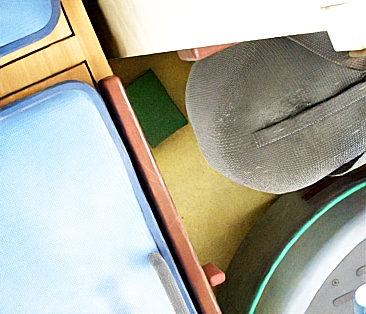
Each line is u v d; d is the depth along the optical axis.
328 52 0.594
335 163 0.646
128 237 0.562
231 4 0.313
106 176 0.552
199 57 0.500
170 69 1.055
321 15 0.227
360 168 1.016
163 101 1.027
